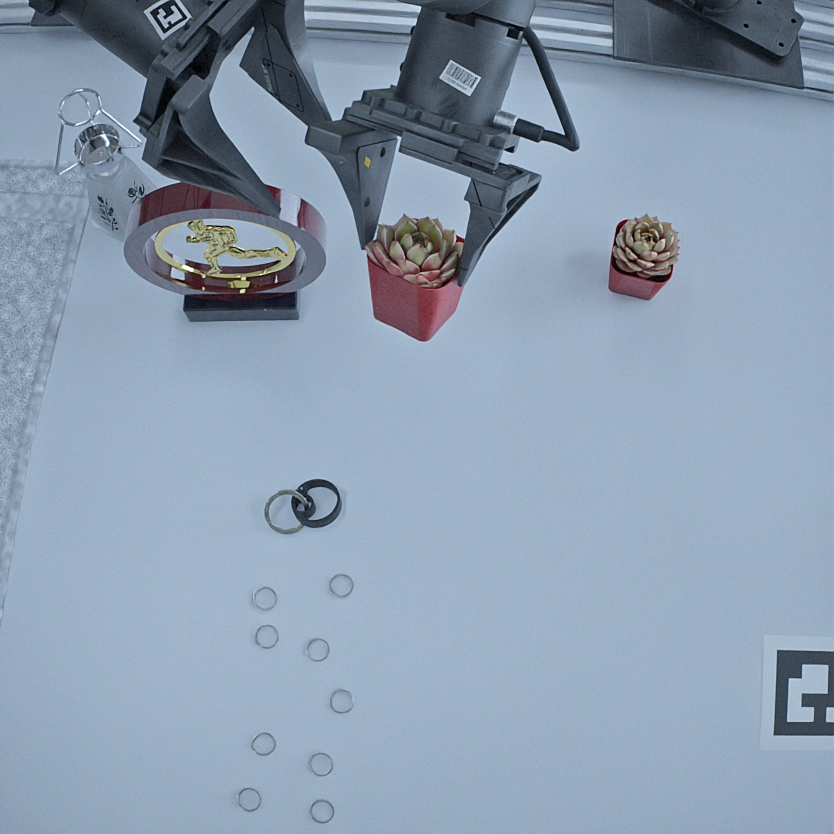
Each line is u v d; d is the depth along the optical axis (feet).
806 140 3.152
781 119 3.174
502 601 2.711
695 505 2.789
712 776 2.569
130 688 2.634
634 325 2.946
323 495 2.795
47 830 2.512
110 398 2.874
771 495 2.798
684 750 2.591
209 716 2.615
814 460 2.828
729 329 2.946
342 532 2.765
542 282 2.984
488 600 2.712
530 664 2.662
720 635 2.682
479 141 1.647
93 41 3.258
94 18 1.695
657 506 2.788
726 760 2.581
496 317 2.951
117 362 2.907
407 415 2.862
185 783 2.561
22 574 2.721
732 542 2.758
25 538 2.751
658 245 2.780
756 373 2.906
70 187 3.066
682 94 3.194
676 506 2.788
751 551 2.751
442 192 3.072
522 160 3.108
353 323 2.943
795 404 2.878
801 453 2.834
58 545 2.747
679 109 3.176
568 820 2.539
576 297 2.971
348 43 3.242
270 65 1.904
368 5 3.172
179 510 2.779
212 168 1.869
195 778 2.566
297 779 2.569
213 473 2.811
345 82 3.194
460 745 2.599
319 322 2.944
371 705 2.629
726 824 2.529
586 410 2.869
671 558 2.746
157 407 2.867
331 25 3.175
